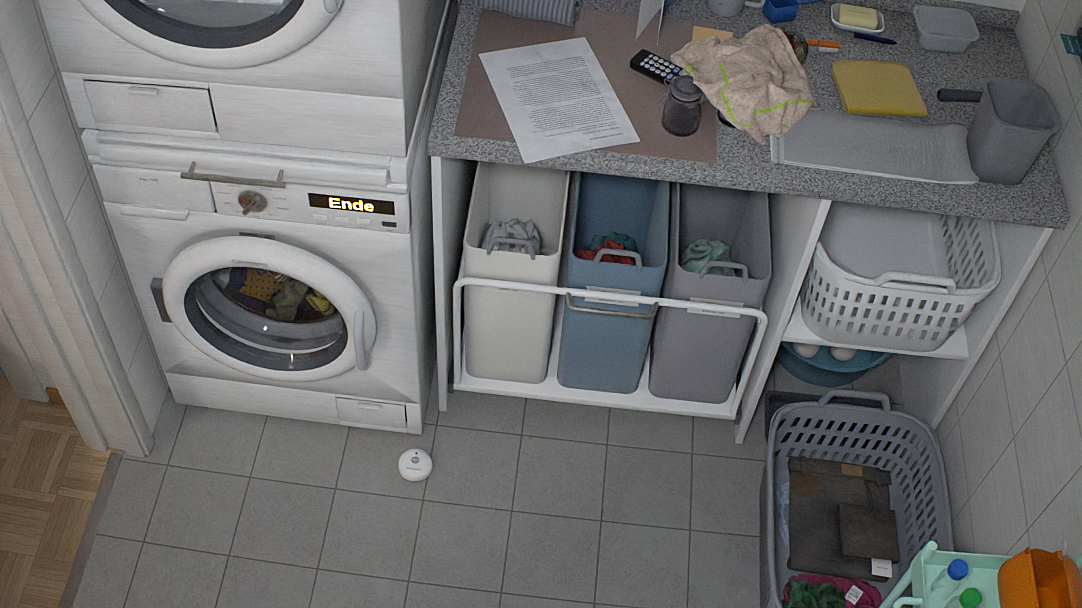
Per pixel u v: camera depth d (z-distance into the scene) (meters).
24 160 1.780
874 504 2.434
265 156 1.935
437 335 2.413
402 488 2.514
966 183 1.911
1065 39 1.776
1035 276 2.042
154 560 2.372
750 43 2.029
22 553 2.360
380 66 1.731
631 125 1.968
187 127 1.878
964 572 1.556
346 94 1.790
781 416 2.379
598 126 1.963
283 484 2.507
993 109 1.820
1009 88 1.880
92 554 2.371
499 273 2.283
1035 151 1.844
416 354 2.331
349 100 1.797
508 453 2.582
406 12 1.711
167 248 2.146
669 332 2.377
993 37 2.195
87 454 2.528
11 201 1.877
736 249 2.679
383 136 1.852
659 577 2.399
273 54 1.672
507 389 2.579
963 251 2.294
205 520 2.440
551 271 2.264
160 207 2.040
